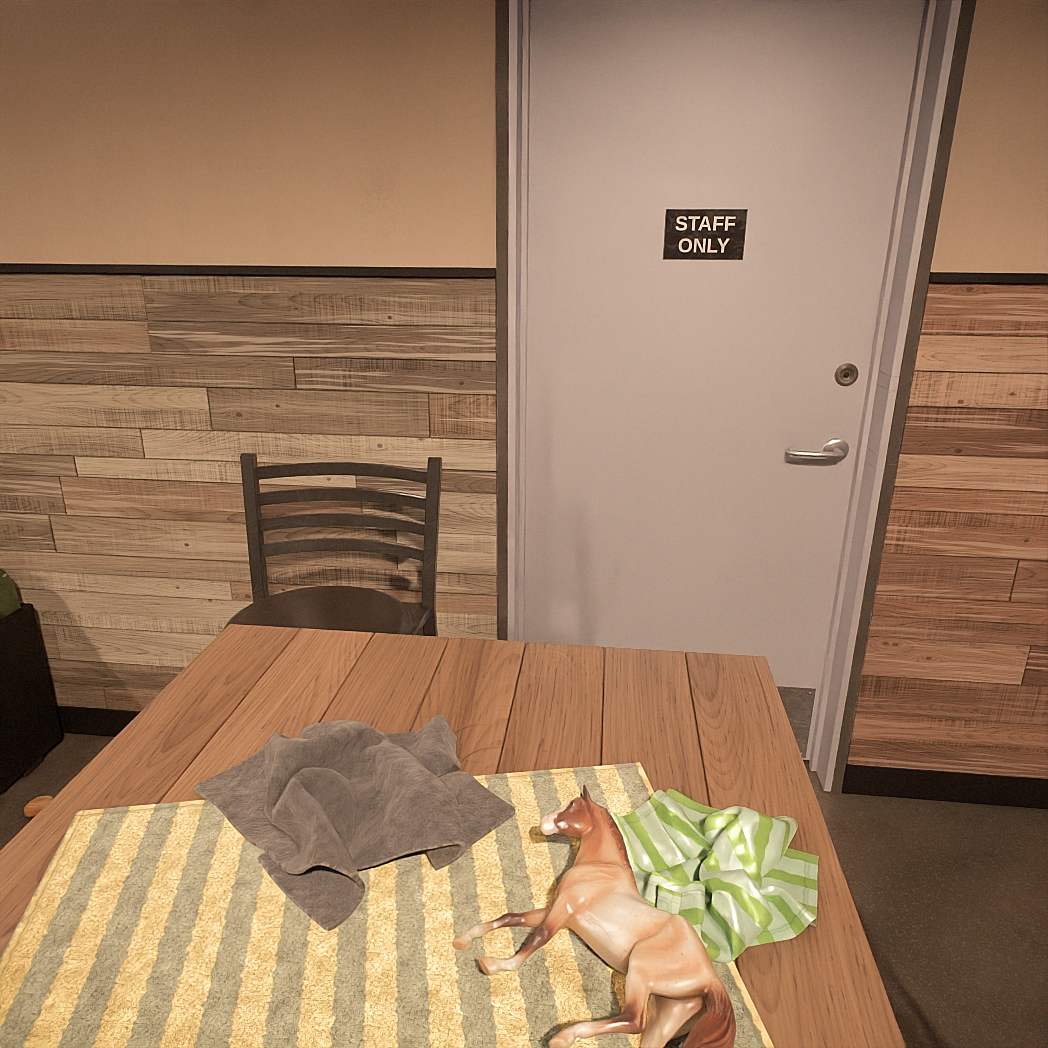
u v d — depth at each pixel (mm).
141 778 762
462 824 692
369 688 917
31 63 1950
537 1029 517
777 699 900
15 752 2335
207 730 837
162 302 2098
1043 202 1798
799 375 2094
